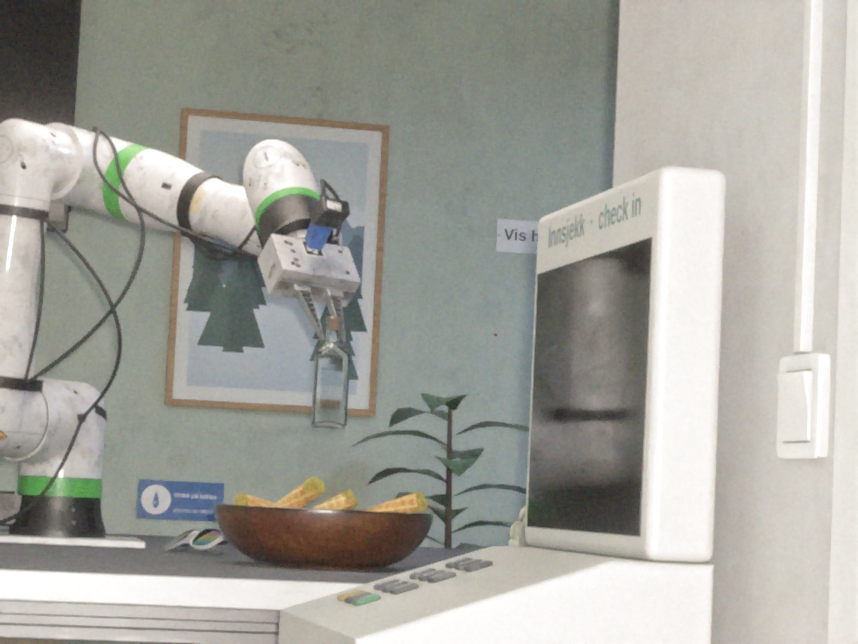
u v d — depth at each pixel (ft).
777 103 5.953
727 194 6.289
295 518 9.173
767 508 5.838
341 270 9.977
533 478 6.877
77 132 11.132
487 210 17.088
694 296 5.844
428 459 16.842
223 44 16.698
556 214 6.840
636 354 5.949
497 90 17.174
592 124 17.335
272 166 10.260
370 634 5.594
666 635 5.760
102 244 16.382
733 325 6.174
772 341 5.879
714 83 6.455
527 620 5.677
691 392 5.823
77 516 11.213
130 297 16.403
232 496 16.476
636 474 5.883
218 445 16.478
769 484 5.835
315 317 9.768
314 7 16.882
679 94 6.759
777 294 5.865
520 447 17.017
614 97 17.393
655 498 5.784
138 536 13.613
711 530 5.815
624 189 6.162
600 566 5.737
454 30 17.127
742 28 6.255
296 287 9.822
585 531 6.303
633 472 5.909
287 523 9.185
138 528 16.298
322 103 16.844
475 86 17.135
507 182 17.141
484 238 17.066
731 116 6.297
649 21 7.097
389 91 16.973
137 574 7.897
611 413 6.133
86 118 16.420
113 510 16.265
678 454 5.803
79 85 16.425
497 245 17.072
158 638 7.917
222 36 16.701
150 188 11.050
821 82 5.661
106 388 10.970
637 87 7.177
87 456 11.272
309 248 9.987
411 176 16.966
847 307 5.306
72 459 11.222
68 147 11.030
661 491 5.785
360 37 16.949
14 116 16.053
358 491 16.699
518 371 17.055
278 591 7.980
